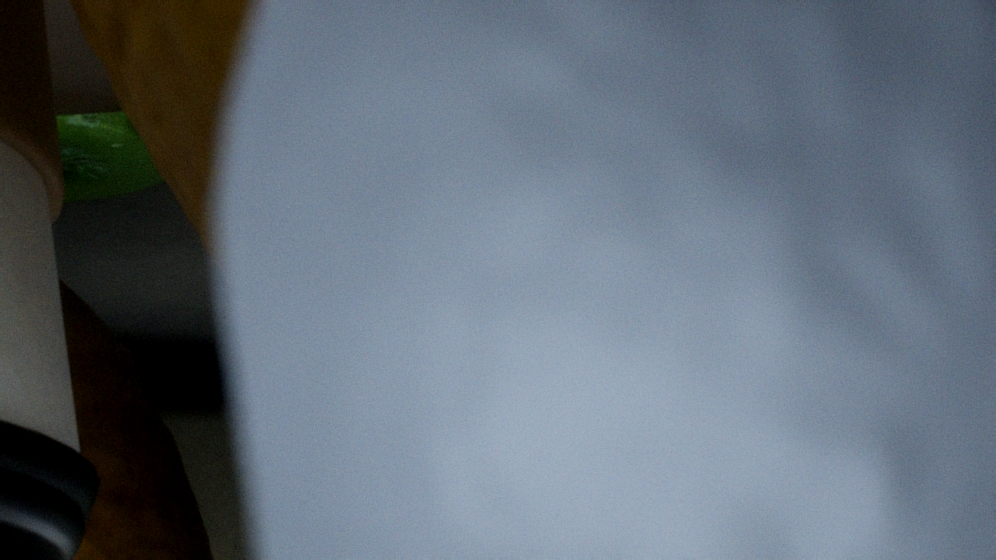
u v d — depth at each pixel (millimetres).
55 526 178
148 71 149
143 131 155
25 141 181
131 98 154
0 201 177
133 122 156
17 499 171
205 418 535
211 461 532
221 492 531
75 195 422
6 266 176
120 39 151
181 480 417
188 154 150
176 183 156
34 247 182
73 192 421
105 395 406
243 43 140
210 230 152
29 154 182
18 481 171
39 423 176
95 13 152
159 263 488
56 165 187
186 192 153
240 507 532
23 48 184
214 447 533
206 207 151
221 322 531
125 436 405
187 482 423
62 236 468
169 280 499
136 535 399
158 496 407
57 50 292
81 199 424
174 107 148
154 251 480
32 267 180
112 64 154
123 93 156
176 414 533
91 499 185
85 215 457
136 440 407
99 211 455
